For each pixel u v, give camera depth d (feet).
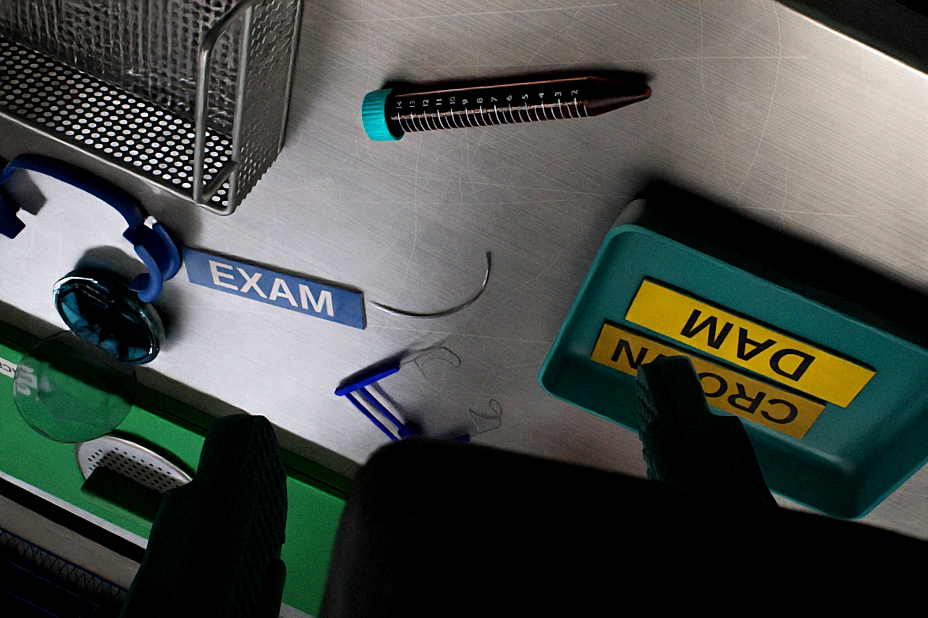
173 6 1.360
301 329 1.797
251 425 0.634
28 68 1.489
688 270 1.370
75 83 1.489
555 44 1.206
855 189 1.201
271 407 2.021
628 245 1.376
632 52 1.177
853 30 1.070
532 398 1.705
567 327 1.410
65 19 1.444
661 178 1.290
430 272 1.571
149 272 1.716
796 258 1.304
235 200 1.371
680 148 1.248
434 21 1.243
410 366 1.761
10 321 2.151
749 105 1.172
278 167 1.524
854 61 1.088
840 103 1.129
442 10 1.227
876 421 1.446
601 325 1.506
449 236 1.500
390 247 1.562
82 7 1.415
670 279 1.393
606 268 1.411
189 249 1.735
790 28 1.088
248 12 1.129
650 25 1.144
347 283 1.661
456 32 1.243
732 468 0.525
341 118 1.409
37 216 1.838
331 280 1.670
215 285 1.782
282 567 0.625
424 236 1.519
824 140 1.169
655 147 1.260
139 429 2.166
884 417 1.435
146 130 1.463
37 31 1.481
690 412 0.574
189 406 2.131
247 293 1.766
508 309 1.568
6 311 2.127
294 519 2.208
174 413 2.112
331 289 1.675
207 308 1.854
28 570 7.223
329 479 2.097
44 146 1.686
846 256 1.274
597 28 1.171
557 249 1.442
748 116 1.182
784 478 1.516
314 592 2.451
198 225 1.691
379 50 1.303
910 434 1.399
